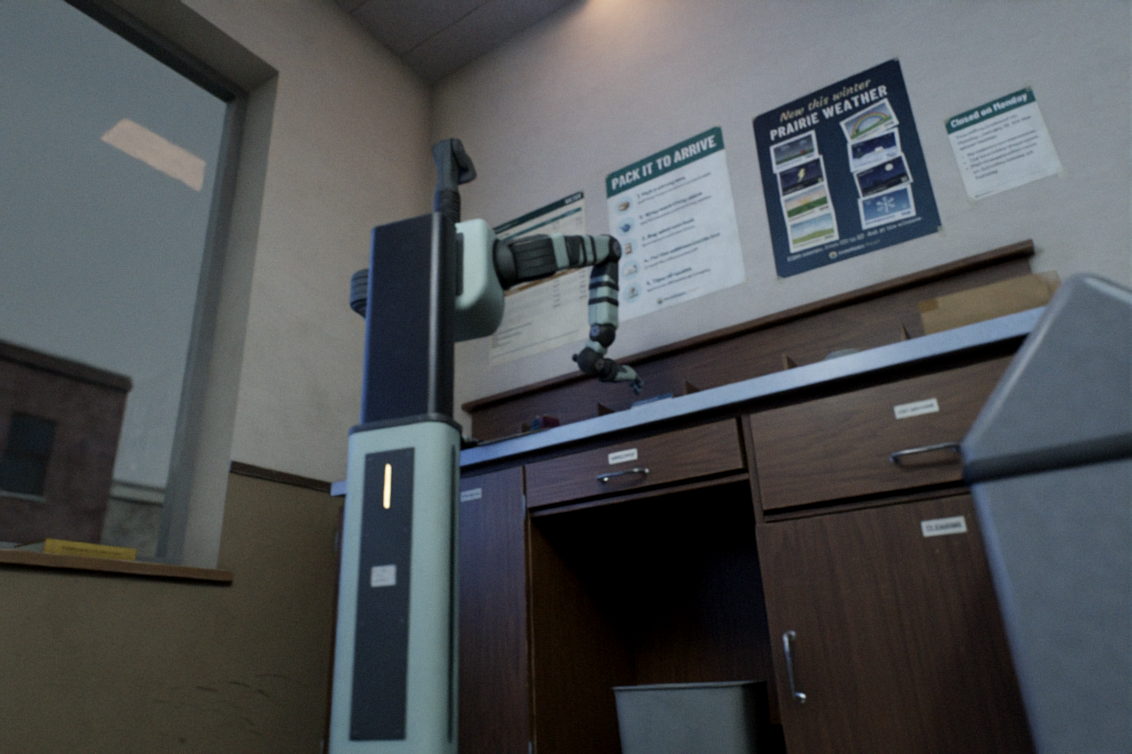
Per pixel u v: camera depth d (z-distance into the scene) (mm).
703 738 1567
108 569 1837
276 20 2822
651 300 2501
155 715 1869
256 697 2103
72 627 1763
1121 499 872
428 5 3173
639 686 1822
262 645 2156
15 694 1640
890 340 2011
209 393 2388
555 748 1750
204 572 2039
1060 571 889
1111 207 1818
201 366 2412
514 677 1752
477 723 1773
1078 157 1892
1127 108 1861
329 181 2850
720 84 2604
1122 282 1760
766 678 1938
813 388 1571
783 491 1523
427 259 1539
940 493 1379
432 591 1275
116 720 1793
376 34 3304
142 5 2481
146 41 2557
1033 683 877
